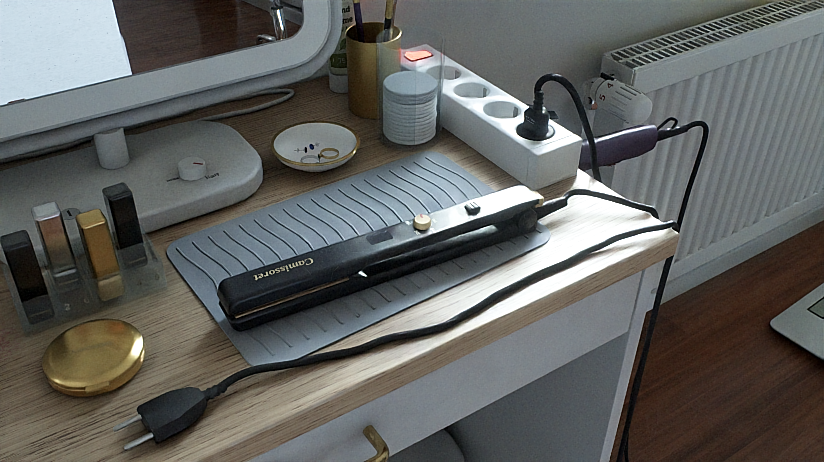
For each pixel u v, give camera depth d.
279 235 0.723
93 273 0.629
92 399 0.568
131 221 0.651
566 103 1.292
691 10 1.352
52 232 0.620
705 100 1.332
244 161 0.782
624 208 0.767
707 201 1.497
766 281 1.875
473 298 0.660
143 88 0.726
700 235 1.548
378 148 0.852
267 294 0.608
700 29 1.312
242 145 0.806
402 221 0.741
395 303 0.651
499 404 1.078
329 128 0.854
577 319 0.733
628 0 1.251
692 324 1.754
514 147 0.791
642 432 1.513
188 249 0.705
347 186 0.789
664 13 1.316
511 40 1.155
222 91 0.798
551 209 0.738
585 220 0.751
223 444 0.538
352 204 0.764
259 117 0.903
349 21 0.916
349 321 0.633
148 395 0.572
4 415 0.556
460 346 0.629
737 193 1.552
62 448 0.534
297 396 0.573
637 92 1.133
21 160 0.824
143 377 0.586
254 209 0.759
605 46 1.275
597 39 1.256
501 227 0.711
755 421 1.538
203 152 0.794
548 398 0.971
